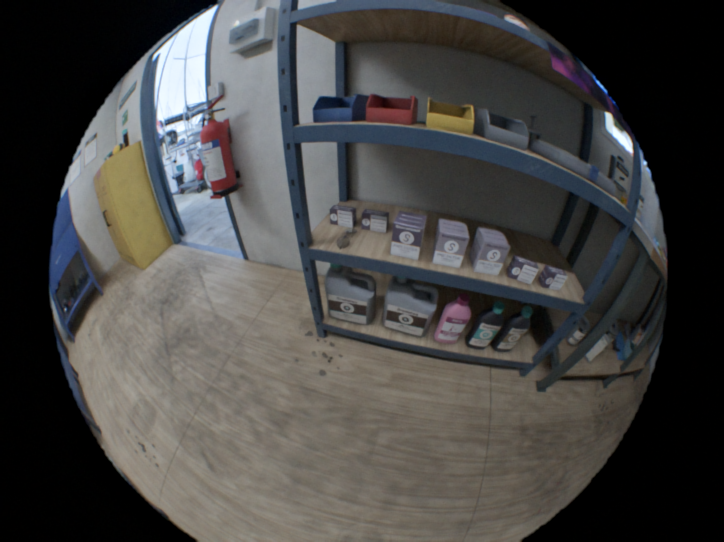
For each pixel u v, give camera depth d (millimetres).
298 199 580
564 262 650
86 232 983
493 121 455
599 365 586
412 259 641
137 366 767
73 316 802
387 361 930
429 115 393
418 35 385
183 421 633
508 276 582
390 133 408
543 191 658
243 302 1174
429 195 854
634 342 517
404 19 280
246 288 1258
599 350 560
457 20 218
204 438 603
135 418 541
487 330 734
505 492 425
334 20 301
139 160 1052
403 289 762
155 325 997
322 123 447
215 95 698
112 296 1139
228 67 613
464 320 743
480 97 535
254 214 1182
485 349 818
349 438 683
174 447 523
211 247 1606
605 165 422
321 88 666
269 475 545
